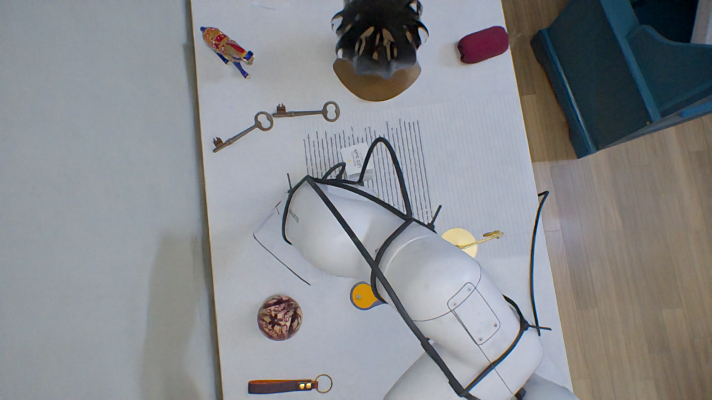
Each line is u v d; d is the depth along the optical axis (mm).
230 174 872
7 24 412
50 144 451
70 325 446
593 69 1426
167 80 790
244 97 894
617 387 1542
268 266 847
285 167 873
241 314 835
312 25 914
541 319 829
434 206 860
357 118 885
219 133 884
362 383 816
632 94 1293
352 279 842
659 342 1561
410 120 884
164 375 636
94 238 507
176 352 685
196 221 849
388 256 420
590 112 1513
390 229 449
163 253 685
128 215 591
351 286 841
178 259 740
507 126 880
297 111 880
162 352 639
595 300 1583
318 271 845
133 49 668
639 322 1571
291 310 764
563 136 1667
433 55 902
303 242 488
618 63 1308
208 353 822
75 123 498
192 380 732
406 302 382
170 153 763
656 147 1657
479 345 381
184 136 841
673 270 1595
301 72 900
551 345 822
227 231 857
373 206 491
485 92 890
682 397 1535
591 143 1552
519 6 1740
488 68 897
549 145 1662
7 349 365
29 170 416
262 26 914
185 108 866
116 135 586
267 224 858
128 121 624
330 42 908
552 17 1732
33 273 405
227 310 837
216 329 884
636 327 1569
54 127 461
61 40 492
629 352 1557
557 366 817
